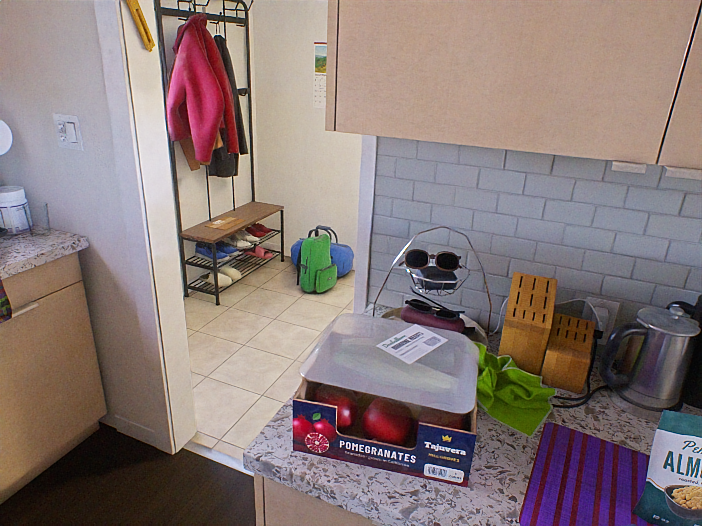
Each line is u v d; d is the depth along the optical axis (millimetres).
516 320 1053
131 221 1672
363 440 832
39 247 1695
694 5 658
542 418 980
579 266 1141
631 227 1070
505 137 809
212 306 3231
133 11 1439
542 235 1151
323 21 3301
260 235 3693
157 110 1610
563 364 1048
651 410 984
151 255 1712
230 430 2189
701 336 990
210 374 2559
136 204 1635
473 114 816
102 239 1786
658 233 1053
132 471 1959
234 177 3650
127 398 2063
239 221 3406
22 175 1844
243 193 3795
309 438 859
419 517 761
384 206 1287
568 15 717
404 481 824
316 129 3590
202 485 1909
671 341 931
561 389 1071
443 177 1198
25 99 1699
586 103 746
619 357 1176
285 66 3520
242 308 3221
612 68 718
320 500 874
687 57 680
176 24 2853
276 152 3790
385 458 835
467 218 1209
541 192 1119
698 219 1016
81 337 1903
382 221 1304
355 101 890
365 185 1280
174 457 2034
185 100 2836
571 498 803
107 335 1970
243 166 3729
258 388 2468
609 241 1097
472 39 779
